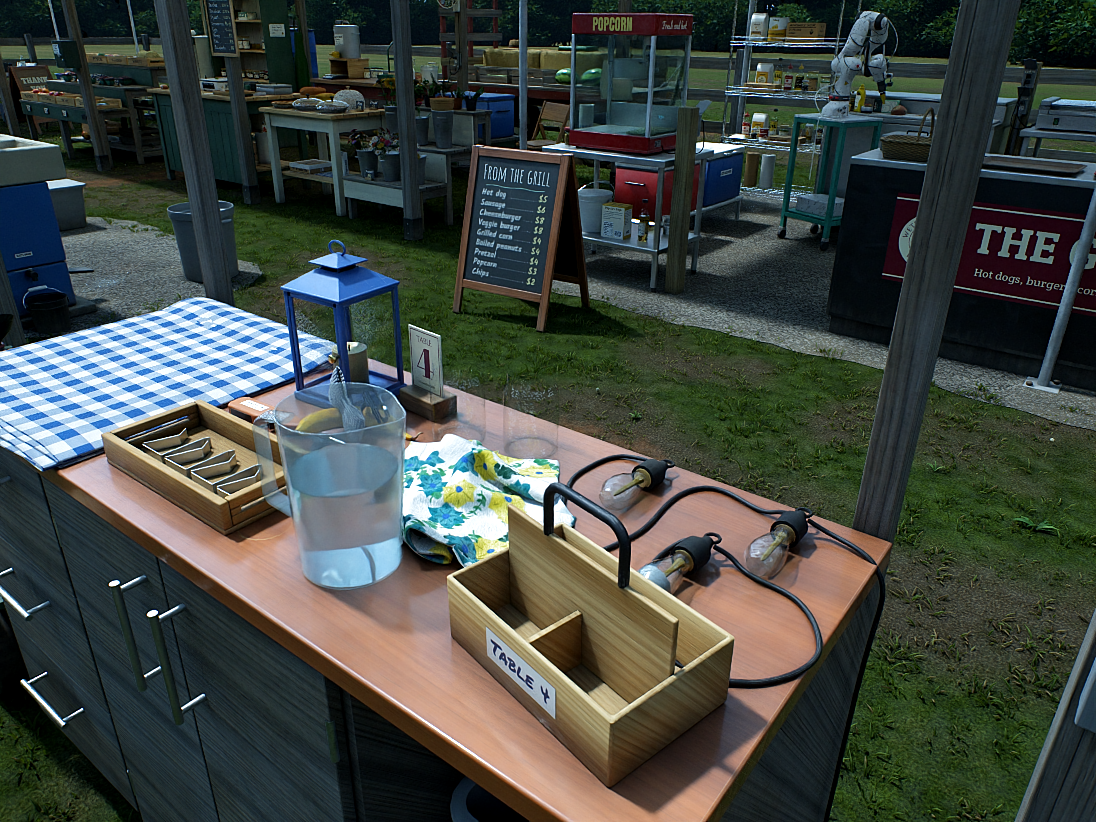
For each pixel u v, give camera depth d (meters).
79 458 1.134
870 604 0.986
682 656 0.764
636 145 4.676
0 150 3.932
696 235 5.140
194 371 1.400
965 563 2.443
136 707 1.283
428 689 0.750
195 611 0.988
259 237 6.045
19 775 1.721
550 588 0.777
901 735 1.845
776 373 3.772
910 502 2.755
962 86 0.775
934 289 0.852
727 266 5.441
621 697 0.734
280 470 1.098
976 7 0.748
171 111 7.793
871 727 1.866
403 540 0.950
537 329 4.247
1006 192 3.558
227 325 1.596
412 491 1.023
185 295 4.740
